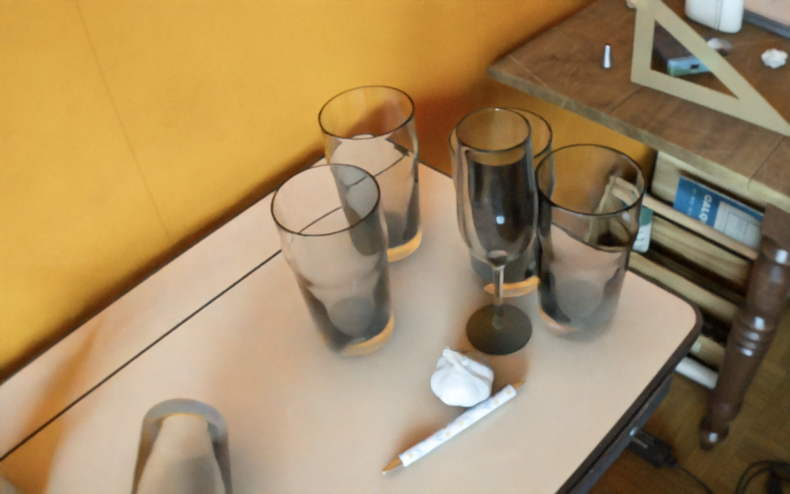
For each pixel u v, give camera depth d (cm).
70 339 69.8
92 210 71.0
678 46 98.5
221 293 72.0
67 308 73.7
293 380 63.0
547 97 98.8
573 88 97.4
